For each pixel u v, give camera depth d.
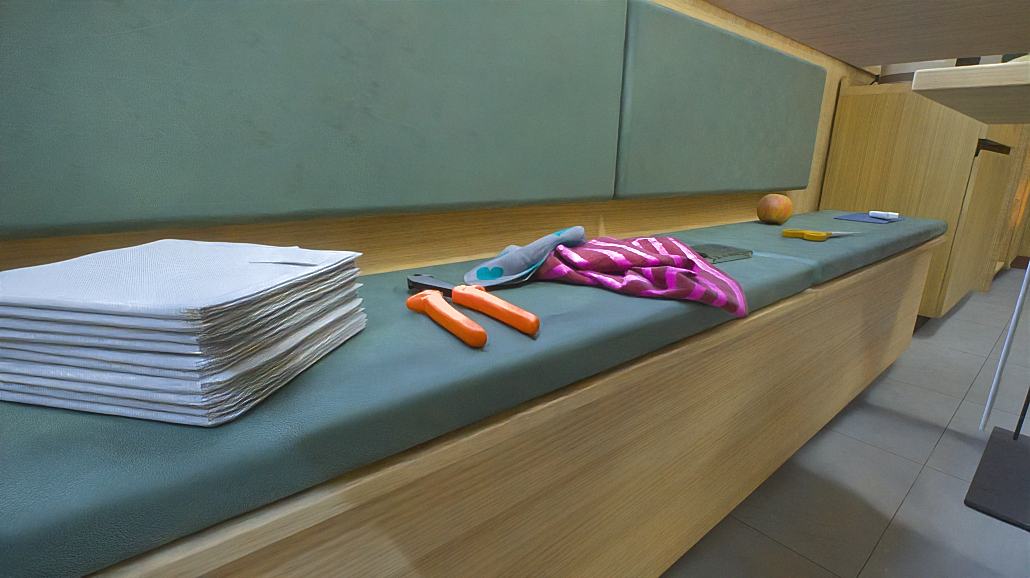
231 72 0.513
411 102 0.650
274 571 0.285
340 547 0.311
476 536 0.392
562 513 0.463
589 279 0.550
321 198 0.601
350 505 0.280
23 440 0.238
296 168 0.575
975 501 0.864
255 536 0.247
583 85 0.847
